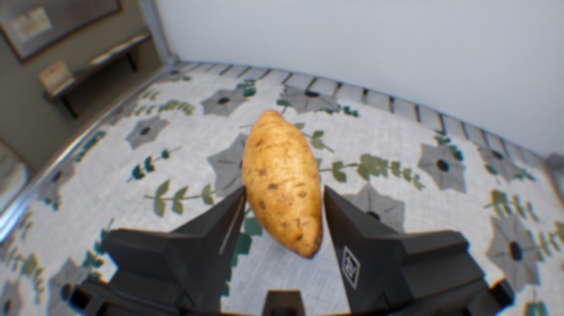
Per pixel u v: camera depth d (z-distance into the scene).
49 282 0.134
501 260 0.135
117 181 0.245
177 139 0.296
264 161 0.120
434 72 0.275
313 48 0.357
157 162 0.266
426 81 0.294
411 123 0.296
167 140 0.296
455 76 0.257
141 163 0.266
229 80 0.411
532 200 0.172
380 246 0.057
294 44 0.367
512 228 0.155
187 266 0.057
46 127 0.809
